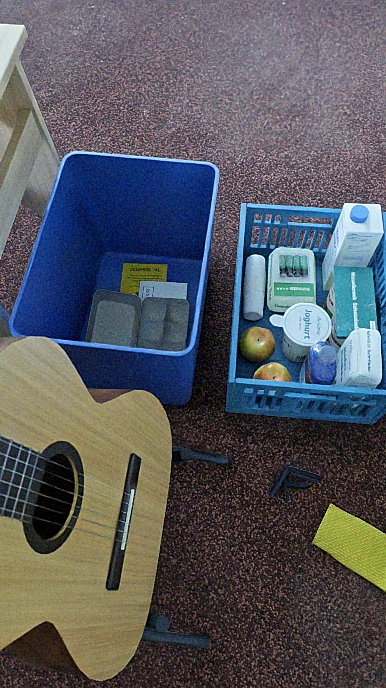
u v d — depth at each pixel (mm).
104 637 611
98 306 1105
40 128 933
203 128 1381
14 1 1643
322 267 1158
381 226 949
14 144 860
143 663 847
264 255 1183
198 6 1615
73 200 996
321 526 925
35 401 481
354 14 1583
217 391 1053
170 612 879
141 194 1018
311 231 1225
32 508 464
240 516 945
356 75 1462
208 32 1558
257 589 892
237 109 1410
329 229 1078
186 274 1175
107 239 1164
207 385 1059
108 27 1577
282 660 845
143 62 1503
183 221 1075
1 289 1169
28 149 902
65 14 1609
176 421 1026
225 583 897
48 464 652
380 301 1005
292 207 1034
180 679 836
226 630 866
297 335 967
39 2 1638
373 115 1391
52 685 836
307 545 922
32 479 462
